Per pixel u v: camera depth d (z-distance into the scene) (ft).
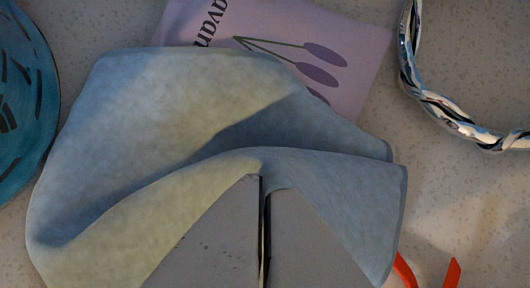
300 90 1.272
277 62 1.288
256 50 1.297
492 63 1.412
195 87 1.295
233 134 1.318
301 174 1.095
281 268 0.907
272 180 1.028
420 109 1.389
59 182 1.286
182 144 1.332
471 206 1.370
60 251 1.237
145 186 1.239
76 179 1.296
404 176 1.288
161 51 1.305
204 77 1.291
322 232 0.967
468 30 1.418
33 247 1.265
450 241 1.358
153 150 1.329
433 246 1.354
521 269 1.360
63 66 1.352
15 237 1.302
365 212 1.191
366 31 1.350
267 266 0.934
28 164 1.262
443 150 1.381
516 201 1.377
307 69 1.306
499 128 1.395
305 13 1.325
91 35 1.364
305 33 1.314
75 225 1.300
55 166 1.285
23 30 1.264
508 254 1.362
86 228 1.303
